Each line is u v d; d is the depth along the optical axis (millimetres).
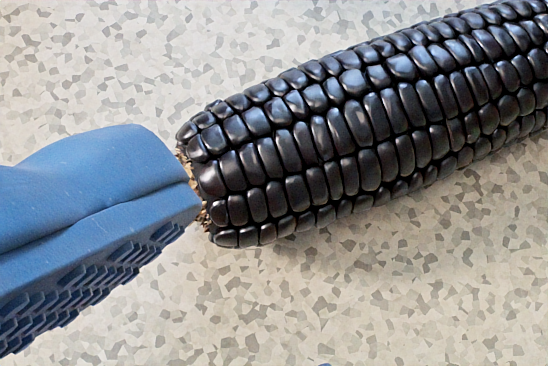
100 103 278
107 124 277
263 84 249
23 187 83
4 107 274
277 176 237
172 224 101
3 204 79
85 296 101
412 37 254
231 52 287
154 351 262
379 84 245
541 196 287
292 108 240
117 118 278
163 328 264
